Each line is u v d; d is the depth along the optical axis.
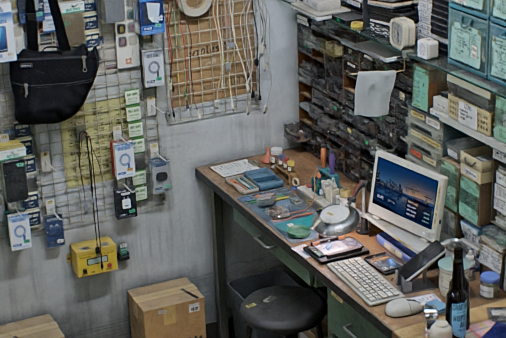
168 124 4.284
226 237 4.543
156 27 4.040
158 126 4.252
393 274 3.487
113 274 4.381
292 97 4.474
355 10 3.977
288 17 4.358
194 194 4.423
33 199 4.121
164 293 4.362
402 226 3.578
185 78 4.254
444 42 3.476
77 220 4.248
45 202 4.172
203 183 4.424
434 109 3.536
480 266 3.446
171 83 4.122
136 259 4.403
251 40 4.320
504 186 3.333
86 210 4.173
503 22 3.144
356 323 3.417
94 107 4.137
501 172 3.340
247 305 3.977
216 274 4.512
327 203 3.909
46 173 4.139
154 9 4.016
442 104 3.497
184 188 4.396
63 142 4.128
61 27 3.883
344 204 3.629
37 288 4.264
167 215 4.401
